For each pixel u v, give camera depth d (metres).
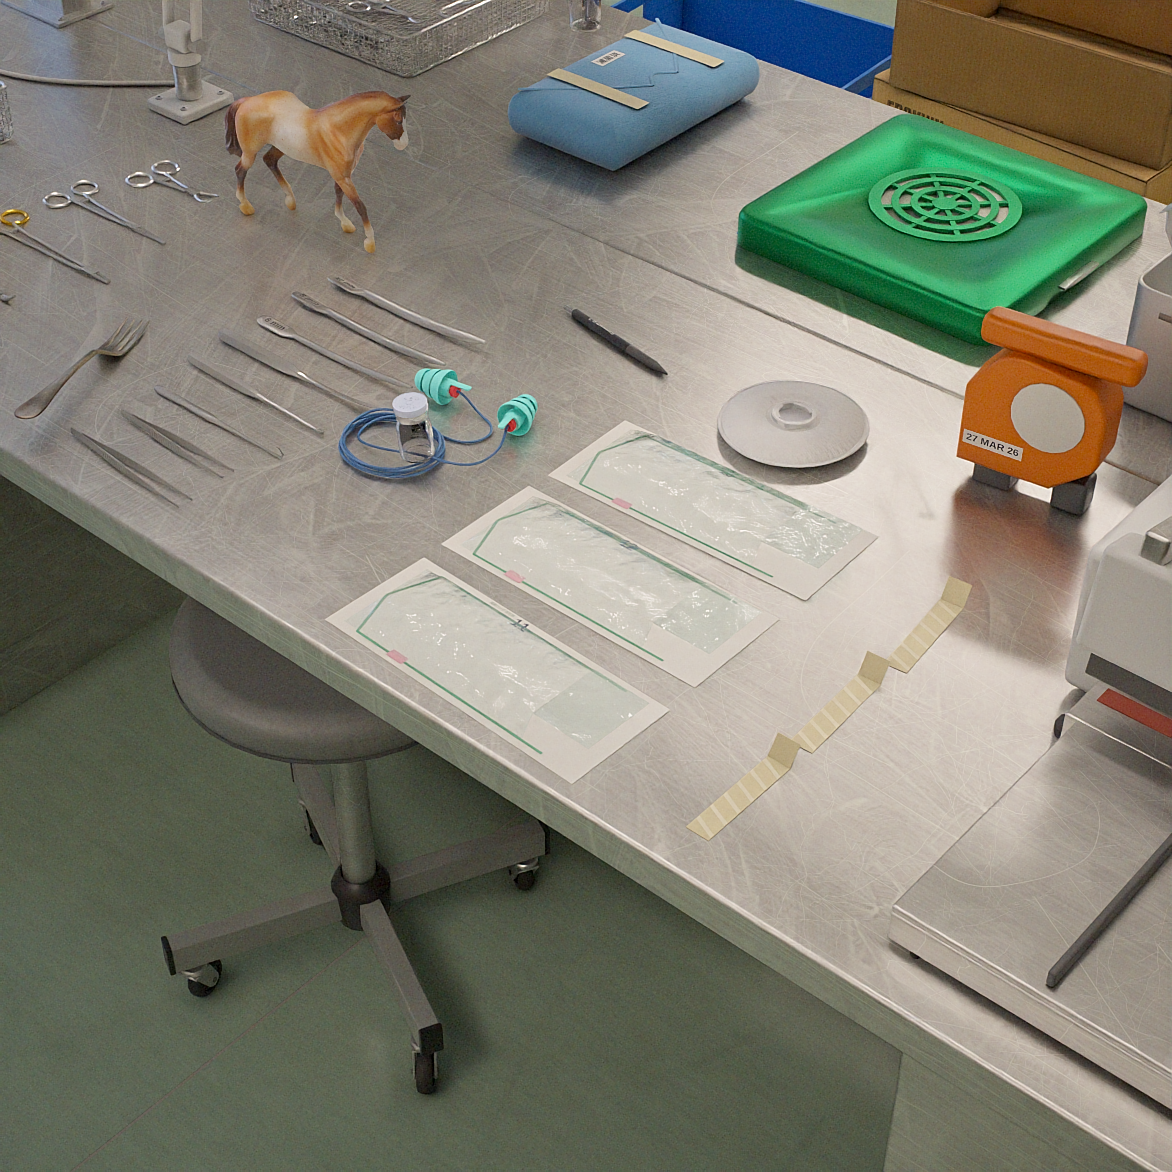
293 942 2.352
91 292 1.843
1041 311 1.819
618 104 2.021
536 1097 2.184
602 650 1.459
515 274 1.868
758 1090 2.191
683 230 1.932
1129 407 1.701
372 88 2.169
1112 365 1.490
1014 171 1.953
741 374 1.739
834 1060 2.222
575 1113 2.168
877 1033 1.231
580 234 1.926
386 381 1.715
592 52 2.239
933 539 1.561
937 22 3.170
